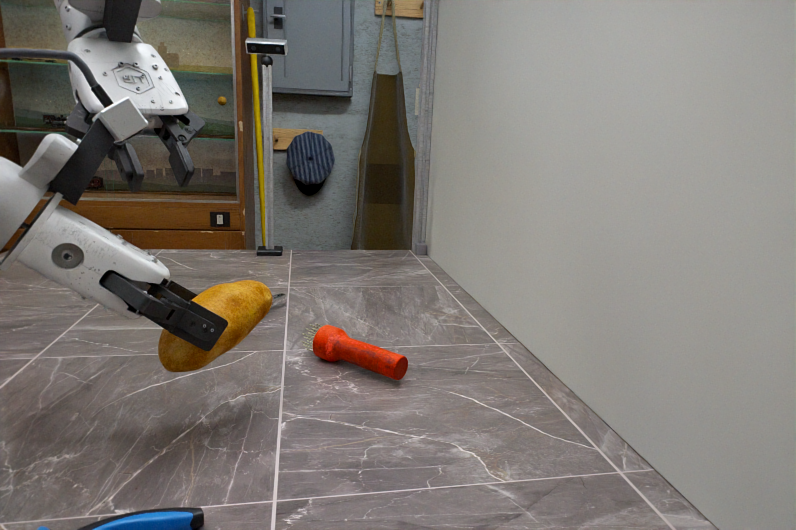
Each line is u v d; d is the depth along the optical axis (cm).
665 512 43.3
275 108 223.0
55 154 38.0
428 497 43.9
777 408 36.4
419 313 90.0
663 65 47.7
